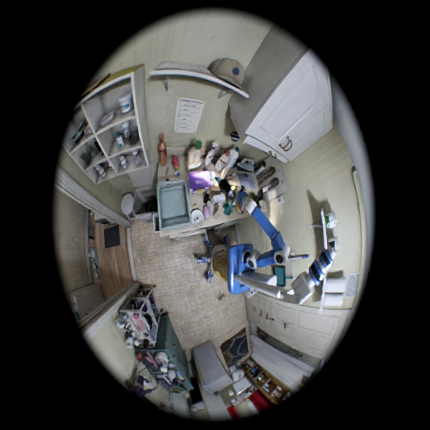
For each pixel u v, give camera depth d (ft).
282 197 3.081
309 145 1.585
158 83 0.828
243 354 4.441
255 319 4.677
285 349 2.997
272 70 0.484
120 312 1.318
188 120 1.910
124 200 3.054
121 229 3.808
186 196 2.546
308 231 2.158
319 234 1.719
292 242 2.834
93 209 1.264
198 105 1.608
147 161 1.912
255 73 0.750
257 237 4.766
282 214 3.258
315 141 1.348
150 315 2.523
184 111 1.647
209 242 4.961
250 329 5.378
